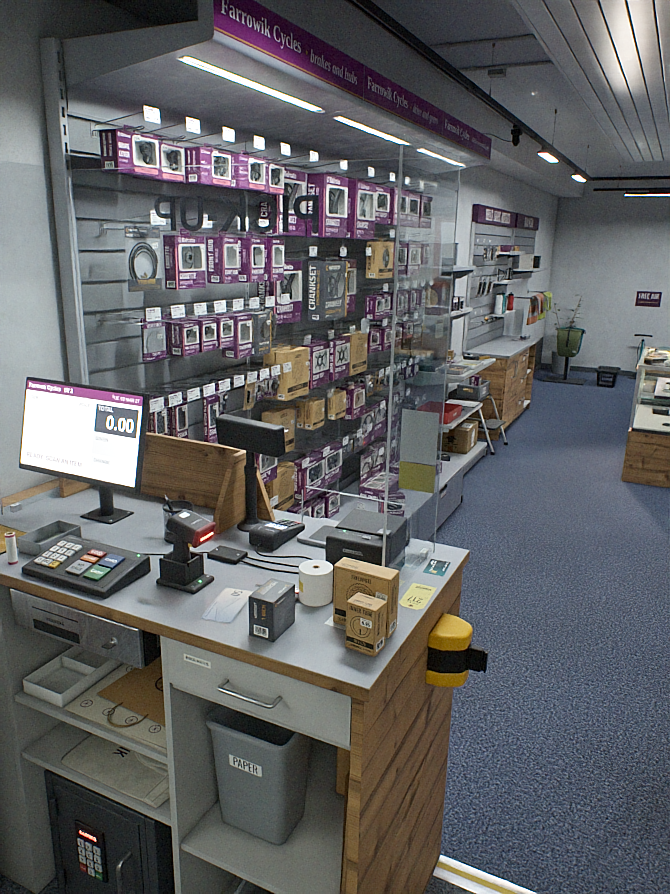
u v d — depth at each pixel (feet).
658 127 14.936
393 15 10.406
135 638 5.020
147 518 6.684
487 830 7.390
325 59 7.806
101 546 5.700
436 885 6.740
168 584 5.343
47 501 7.059
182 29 6.146
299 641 4.674
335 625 4.878
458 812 7.617
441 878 6.812
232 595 5.236
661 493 17.815
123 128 6.997
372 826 4.787
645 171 29.964
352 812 4.517
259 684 4.602
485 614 11.743
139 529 6.426
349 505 13.630
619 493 17.746
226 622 4.883
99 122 7.352
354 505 13.636
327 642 4.670
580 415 26.019
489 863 6.994
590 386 31.600
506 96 15.782
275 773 5.181
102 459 6.131
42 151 6.988
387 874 5.326
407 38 8.204
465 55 12.487
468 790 7.928
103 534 6.300
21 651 5.968
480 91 11.100
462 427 19.333
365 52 10.600
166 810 5.525
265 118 8.902
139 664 5.070
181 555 5.327
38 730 6.275
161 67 6.612
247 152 8.708
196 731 5.429
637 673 10.197
